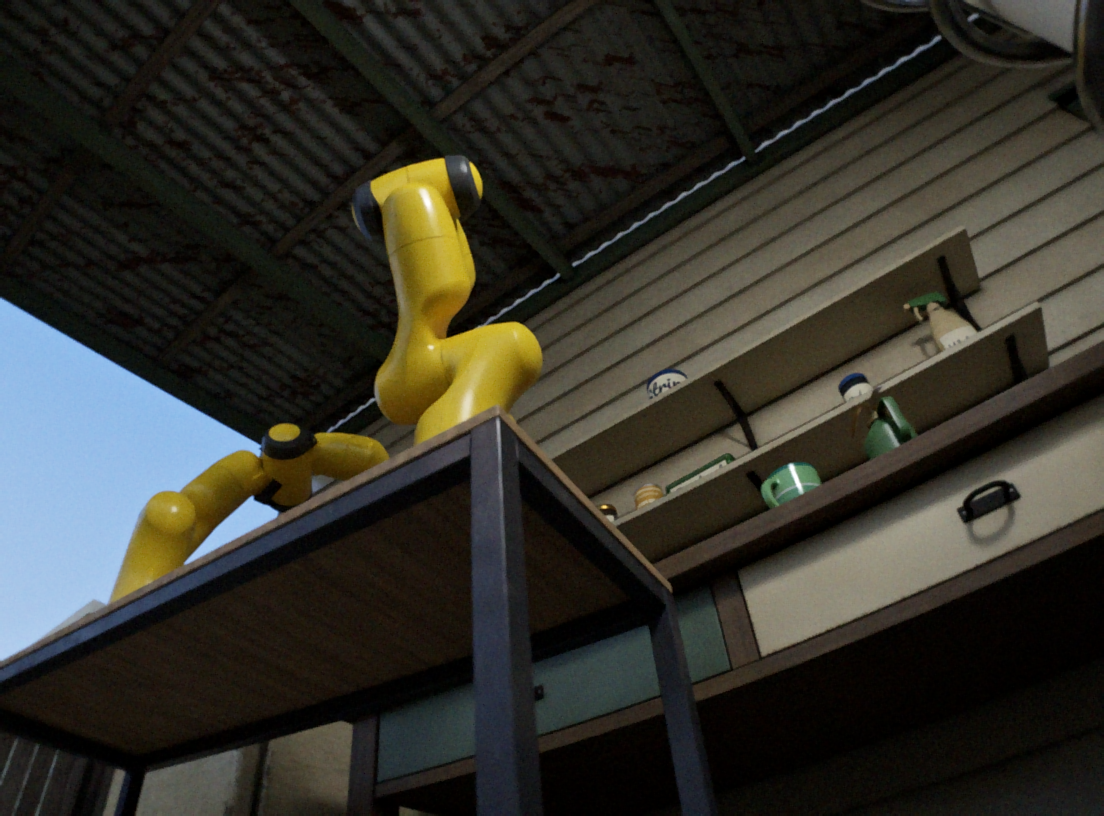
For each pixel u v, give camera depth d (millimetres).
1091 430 733
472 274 1217
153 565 1127
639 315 2382
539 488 602
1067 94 1714
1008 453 786
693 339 2155
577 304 2678
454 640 854
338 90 2122
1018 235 1603
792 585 879
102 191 2225
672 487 1654
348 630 819
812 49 2230
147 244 2428
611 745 994
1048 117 1741
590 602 809
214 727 1041
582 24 2077
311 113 2176
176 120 2098
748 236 2271
